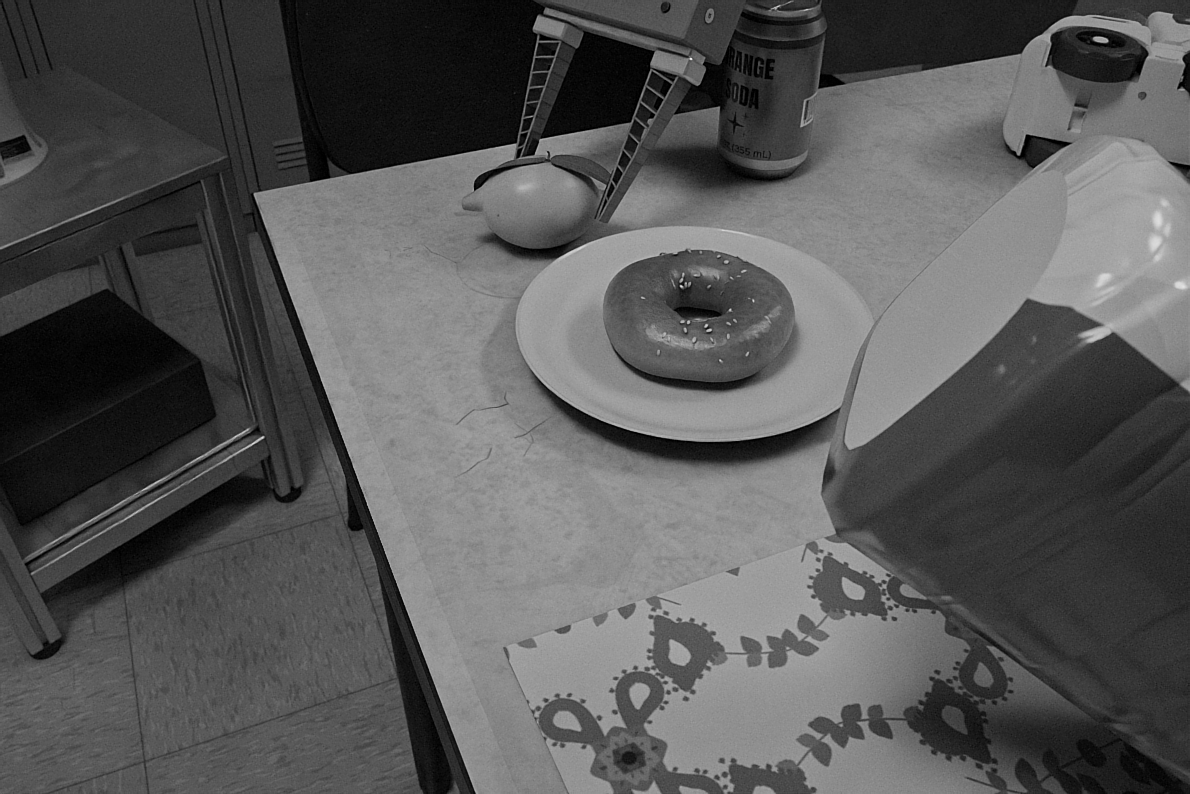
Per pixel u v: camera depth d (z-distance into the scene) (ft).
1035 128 2.464
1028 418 0.813
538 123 2.216
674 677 1.378
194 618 4.453
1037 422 0.813
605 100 3.827
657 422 1.717
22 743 3.974
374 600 4.542
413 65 3.448
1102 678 0.954
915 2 4.312
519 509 1.616
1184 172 2.358
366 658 4.308
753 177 2.434
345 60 3.314
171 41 5.940
